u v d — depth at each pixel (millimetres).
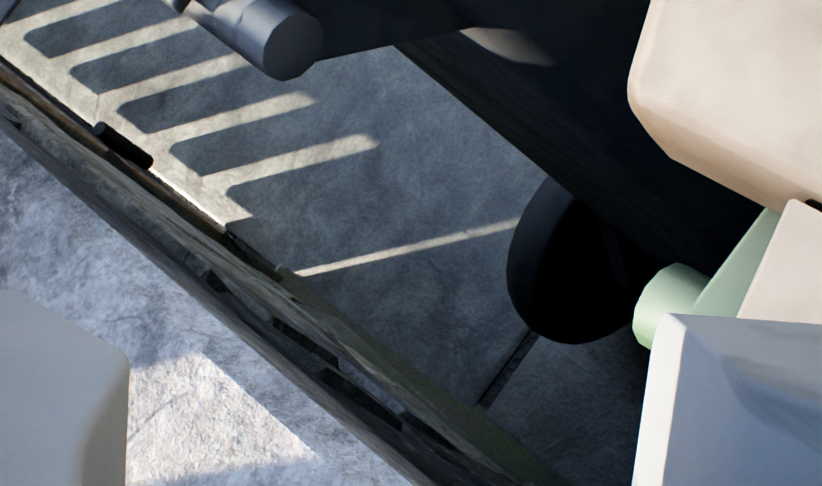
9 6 2351
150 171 2113
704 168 566
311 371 1114
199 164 2072
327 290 1912
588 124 863
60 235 746
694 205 937
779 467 97
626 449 1671
